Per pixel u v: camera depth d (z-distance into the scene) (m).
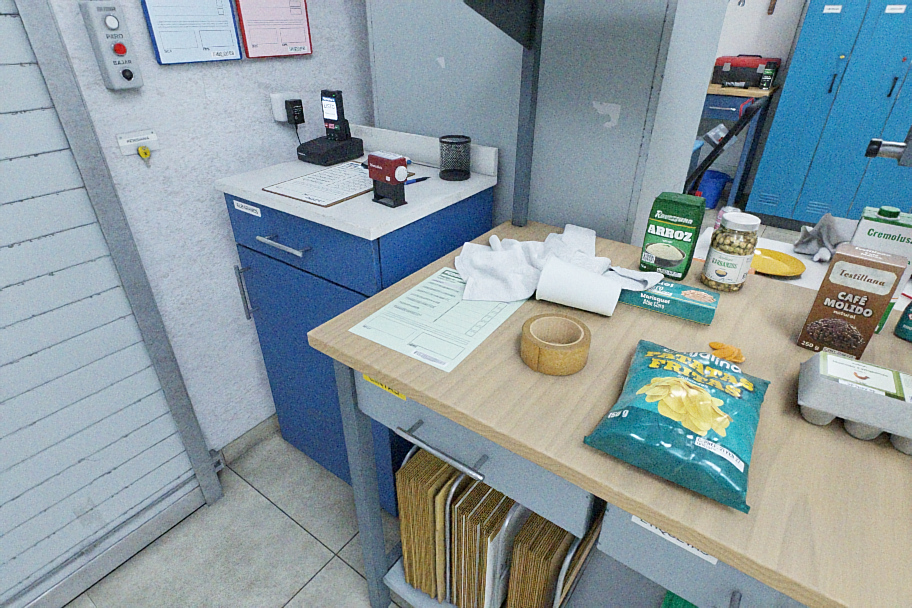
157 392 1.358
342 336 0.843
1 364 1.055
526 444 0.635
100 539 1.348
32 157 0.992
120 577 1.406
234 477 1.707
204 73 1.304
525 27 1.031
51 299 1.092
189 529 1.536
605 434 0.591
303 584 1.389
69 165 1.044
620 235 1.236
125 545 1.417
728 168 4.114
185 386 1.405
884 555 0.504
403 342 0.826
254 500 1.627
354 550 1.477
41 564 1.249
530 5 1.021
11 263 1.016
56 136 1.012
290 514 1.582
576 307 0.906
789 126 3.352
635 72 1.065
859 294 0.734
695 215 0.944
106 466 1.306
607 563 1.261
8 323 1.043
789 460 0.611
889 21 2.875
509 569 1.042
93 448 1.265
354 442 0.979
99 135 1.159
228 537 1.513
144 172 1.261
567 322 0.799
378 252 1.049
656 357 0.696
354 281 1.114
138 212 1.278
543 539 0.961
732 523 0.536
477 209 1.307
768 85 3.421
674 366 0.671
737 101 3.477
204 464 1.540
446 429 0.797
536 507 0.742
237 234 1.341
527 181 1.217
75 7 1.055
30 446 1.147
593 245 1.161
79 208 1.082
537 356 0.743
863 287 0.728
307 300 1.266
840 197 3.345
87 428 1.238
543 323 0.807
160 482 1.451
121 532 1.399
